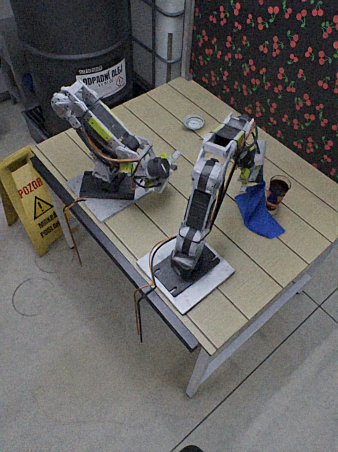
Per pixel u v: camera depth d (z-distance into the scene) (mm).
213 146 916
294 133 1543
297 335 1932
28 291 2007
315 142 1483
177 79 1869
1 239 2188
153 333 1905
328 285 2109
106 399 1717
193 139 1618
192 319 1148
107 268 2109
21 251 2147
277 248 1312
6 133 2708
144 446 1615
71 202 1393
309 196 1459
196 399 1734
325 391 1778
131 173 1205
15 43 2324
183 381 1777
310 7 1213
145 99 1764
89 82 1869
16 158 1768
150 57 2206
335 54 1230
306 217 1398
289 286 2094
